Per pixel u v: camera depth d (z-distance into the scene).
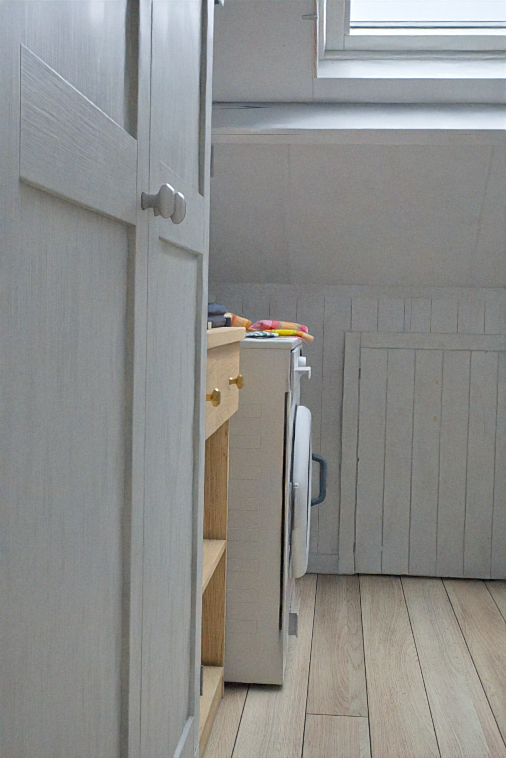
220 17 2.817
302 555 2.670
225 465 2.474
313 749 2.234
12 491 0.624
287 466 2.534
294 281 3.668
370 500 3.700
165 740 1.289
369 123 2.965
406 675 2.703
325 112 3.003
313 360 3.700
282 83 2.980
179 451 1.338
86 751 0.869
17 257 0.621
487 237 3.424
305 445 2.661
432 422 3.664
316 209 3.375
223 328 2.251
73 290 0.785
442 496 3.678
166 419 1.229
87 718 0.869
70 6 0.754
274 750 2.223
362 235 3.457
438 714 2.444
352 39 2.960
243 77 2.973
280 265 3.606
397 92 2.977
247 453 2.541
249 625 2.566
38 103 0.656
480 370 3.639
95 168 0.811
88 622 0.863
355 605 3.340
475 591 3.544
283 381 2.522
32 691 0.706
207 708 2.240
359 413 3.684
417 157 3.167
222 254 3.582
